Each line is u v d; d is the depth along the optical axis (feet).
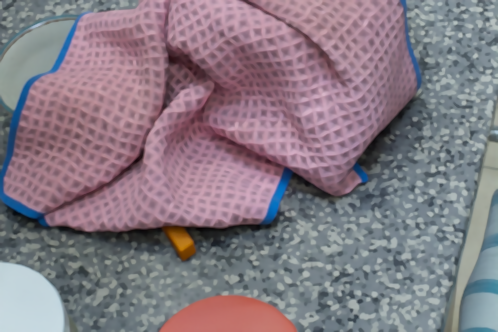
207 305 2.087
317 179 2.583
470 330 2.841
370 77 2.512
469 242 5.707
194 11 2.560
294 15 2.483
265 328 2.054
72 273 2.544
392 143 2.732
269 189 2.652
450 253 2.541
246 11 2.535
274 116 2.606
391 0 2.562
